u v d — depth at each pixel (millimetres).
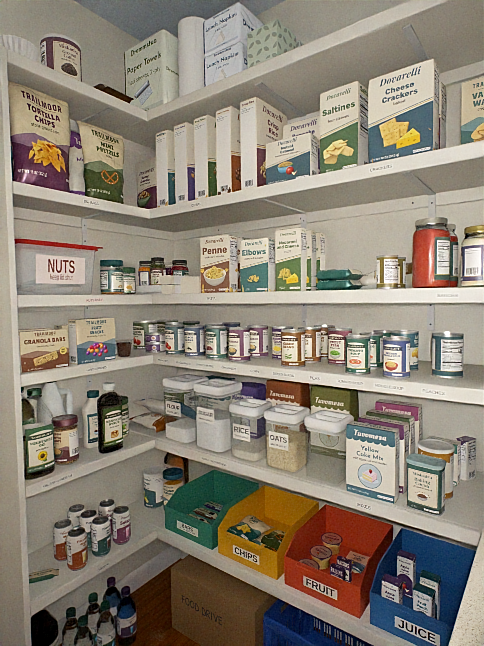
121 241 1779
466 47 1142
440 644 1038
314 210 1534
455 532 980
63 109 1336
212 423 1449
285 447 1276
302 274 1219
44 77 1236
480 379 1045
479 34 1086
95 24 1657
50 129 1285
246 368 1325
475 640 486
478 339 1264
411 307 1358
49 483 1273
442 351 1069
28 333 1235
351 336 1188
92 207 1371
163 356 1555
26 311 1444
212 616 1520
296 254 1218
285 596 1280
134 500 1865
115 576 1791
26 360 1232
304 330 1268
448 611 1183
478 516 1019
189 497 1742
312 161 1191
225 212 1549
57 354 1302
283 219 1628
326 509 1539
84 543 1396
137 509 1789
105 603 1501
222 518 1534
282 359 1278
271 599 1492
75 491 1631
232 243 1386
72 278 1367
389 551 1270
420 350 1366
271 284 1314
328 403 1400
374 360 1218
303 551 1403
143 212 1542
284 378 1242
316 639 1569
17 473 1198
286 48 1273
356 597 1167
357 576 1336
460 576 1276
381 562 1210
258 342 1466
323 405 1410
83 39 1617
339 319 1531
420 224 1020
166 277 1566
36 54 1272
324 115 1160
